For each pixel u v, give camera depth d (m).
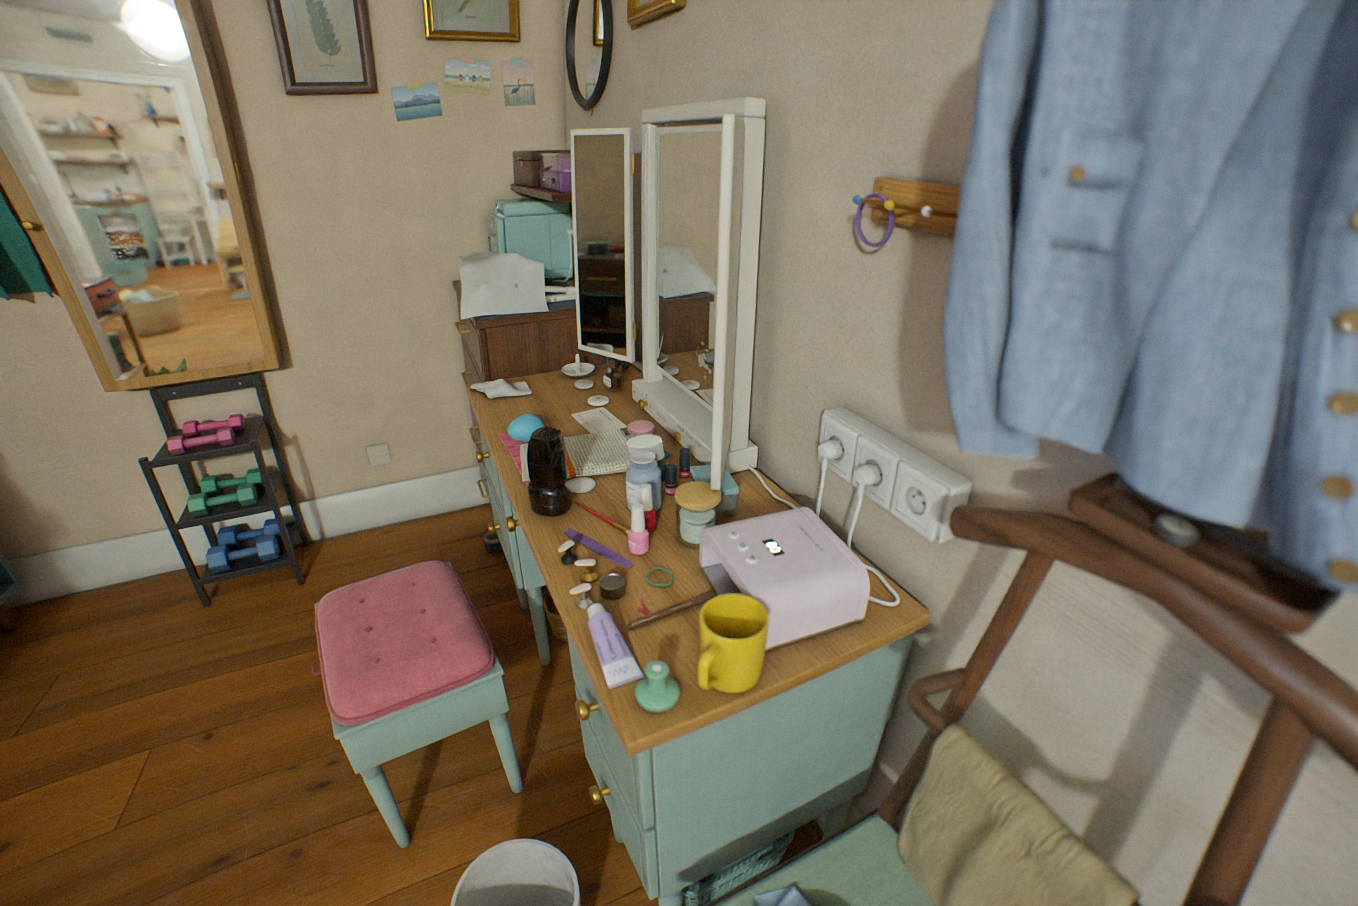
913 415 0.846
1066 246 0.420
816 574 0.789
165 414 1.710
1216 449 0.346
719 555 0.840
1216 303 0.329
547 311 1.668
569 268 2.045
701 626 0.695
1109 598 0.614
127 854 1.111
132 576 1.846
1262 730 0.410
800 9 0.878
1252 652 0.404
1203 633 0.433
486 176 1.984
